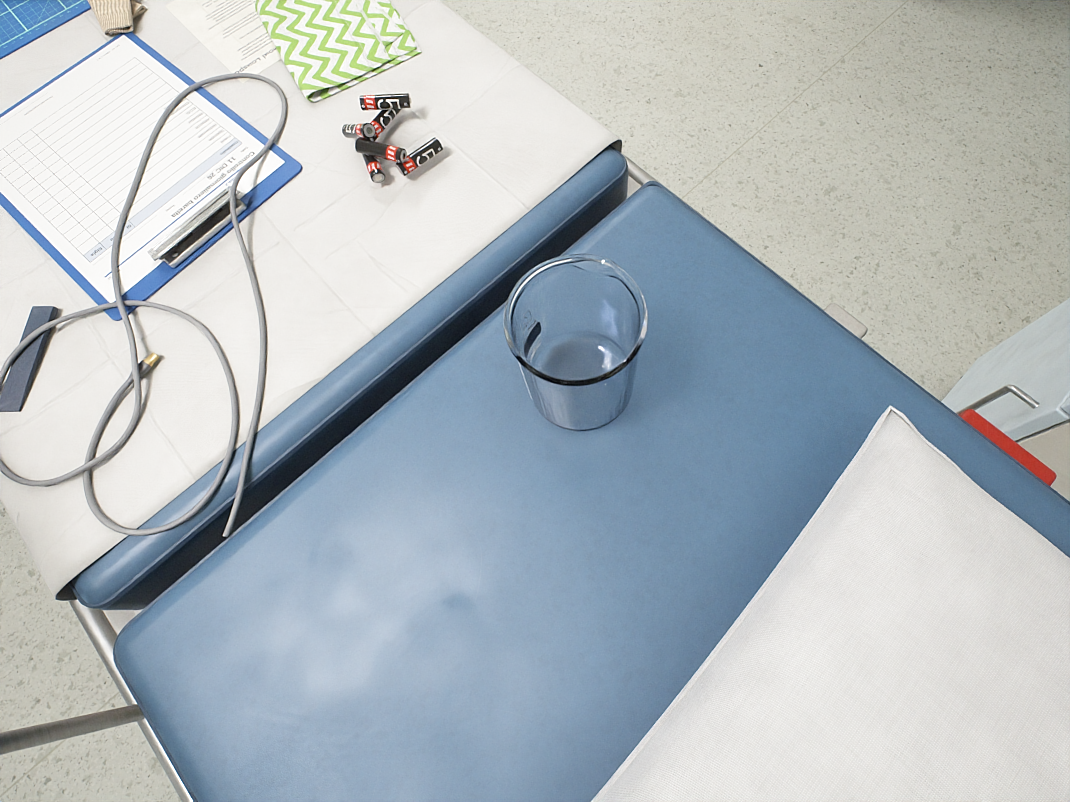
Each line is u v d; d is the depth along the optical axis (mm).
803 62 1742
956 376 1362
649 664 421
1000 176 1567
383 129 598
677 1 1856
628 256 549
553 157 593
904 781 302
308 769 403
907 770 304
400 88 636
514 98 623
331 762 404
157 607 448
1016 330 1400
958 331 1404
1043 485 464
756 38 1785
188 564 498
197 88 642
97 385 516
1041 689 317
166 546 469
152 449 492
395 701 417
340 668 426
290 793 398
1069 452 712
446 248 557
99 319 541
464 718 412
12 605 1237
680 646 424
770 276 539
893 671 325
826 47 1762
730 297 529
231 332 531
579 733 406
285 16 668
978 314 1419
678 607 434
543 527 459
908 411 484
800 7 1829
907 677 323
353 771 402
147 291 547
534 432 488
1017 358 1005
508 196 578
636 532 455
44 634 1214
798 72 1728
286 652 431
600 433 486
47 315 534
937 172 1579
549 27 1831
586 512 462
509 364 511
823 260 1488
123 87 645
